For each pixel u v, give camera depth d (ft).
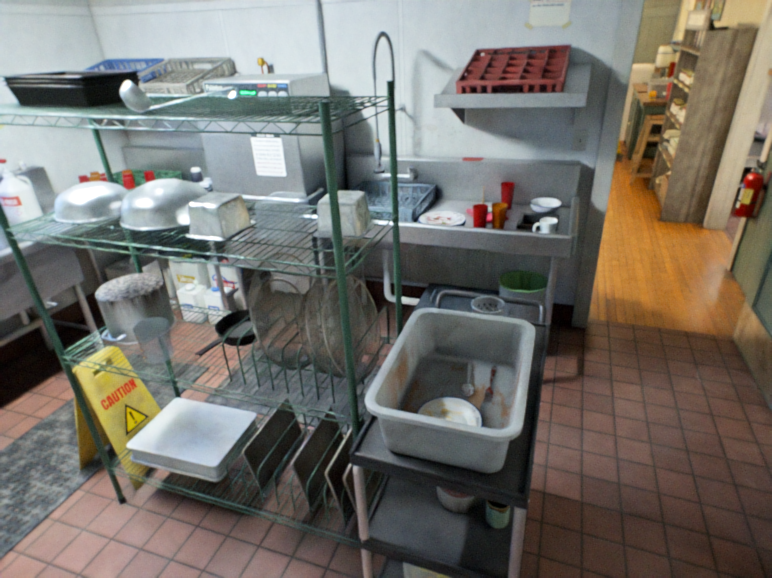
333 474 6.024
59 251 9.317
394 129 4.907
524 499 3.824
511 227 8.768
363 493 4.509
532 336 4.814
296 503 7.178
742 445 7.820
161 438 7.071
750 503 6.916
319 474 6.521
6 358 10.738
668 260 13.744
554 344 10.410
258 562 6.421
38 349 11.164
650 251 14.323
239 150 9.378
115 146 12.569
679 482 7.244
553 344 10.412
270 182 9.465
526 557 6.320
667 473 7.389
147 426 7.308
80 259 12.029
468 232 8.218
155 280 6.469
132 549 6.690
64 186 11.456
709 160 15.185
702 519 6.718
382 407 4.011
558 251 7.850
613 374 9.457
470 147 10.046
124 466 7.390
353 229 4.718
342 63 10.166
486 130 9.794
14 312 8.707
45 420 9.006
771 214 11.022
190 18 10.859
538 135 9.515
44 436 8.686
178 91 10.308
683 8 25.364
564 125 9.288
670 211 16.164
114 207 5.602
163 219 5.172
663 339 10.413
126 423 7.473
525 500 3.831
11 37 10.145
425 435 4.017
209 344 5.892
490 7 8.848
